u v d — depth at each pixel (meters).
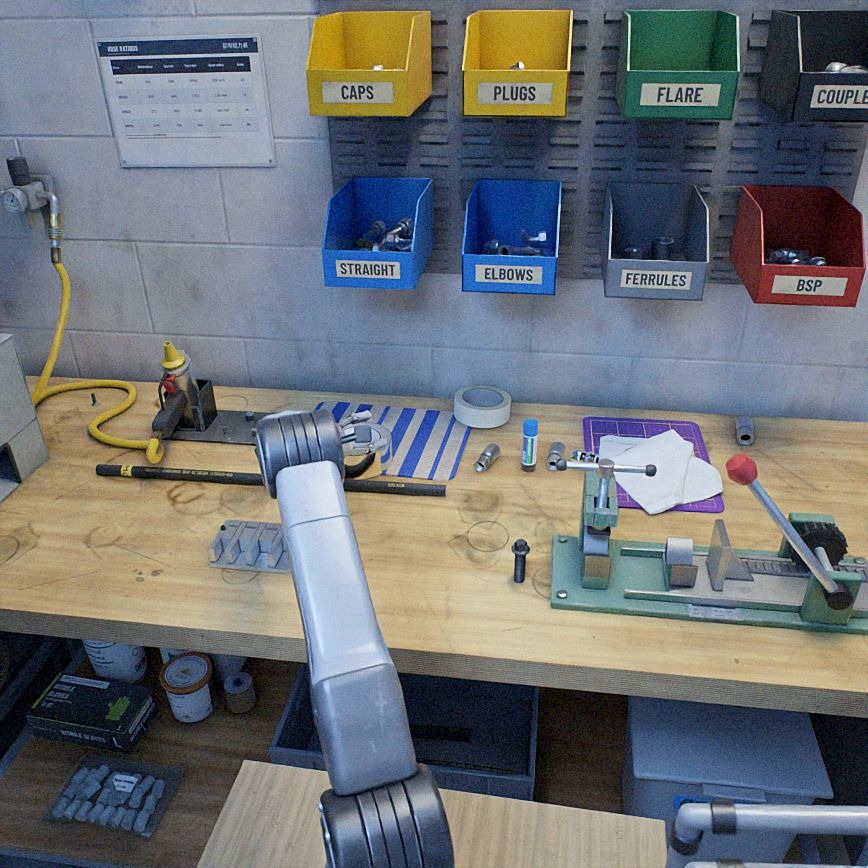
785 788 1.275
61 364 1.758
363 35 1.308
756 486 0.929
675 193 1.366
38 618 1.103
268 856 0.992
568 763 1.686
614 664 1.003
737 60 1.066
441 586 1.134
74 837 1.551
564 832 1.015
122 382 1.680
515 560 1.120
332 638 0.681
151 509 1.305
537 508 1.294
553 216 1.416
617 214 1.398
